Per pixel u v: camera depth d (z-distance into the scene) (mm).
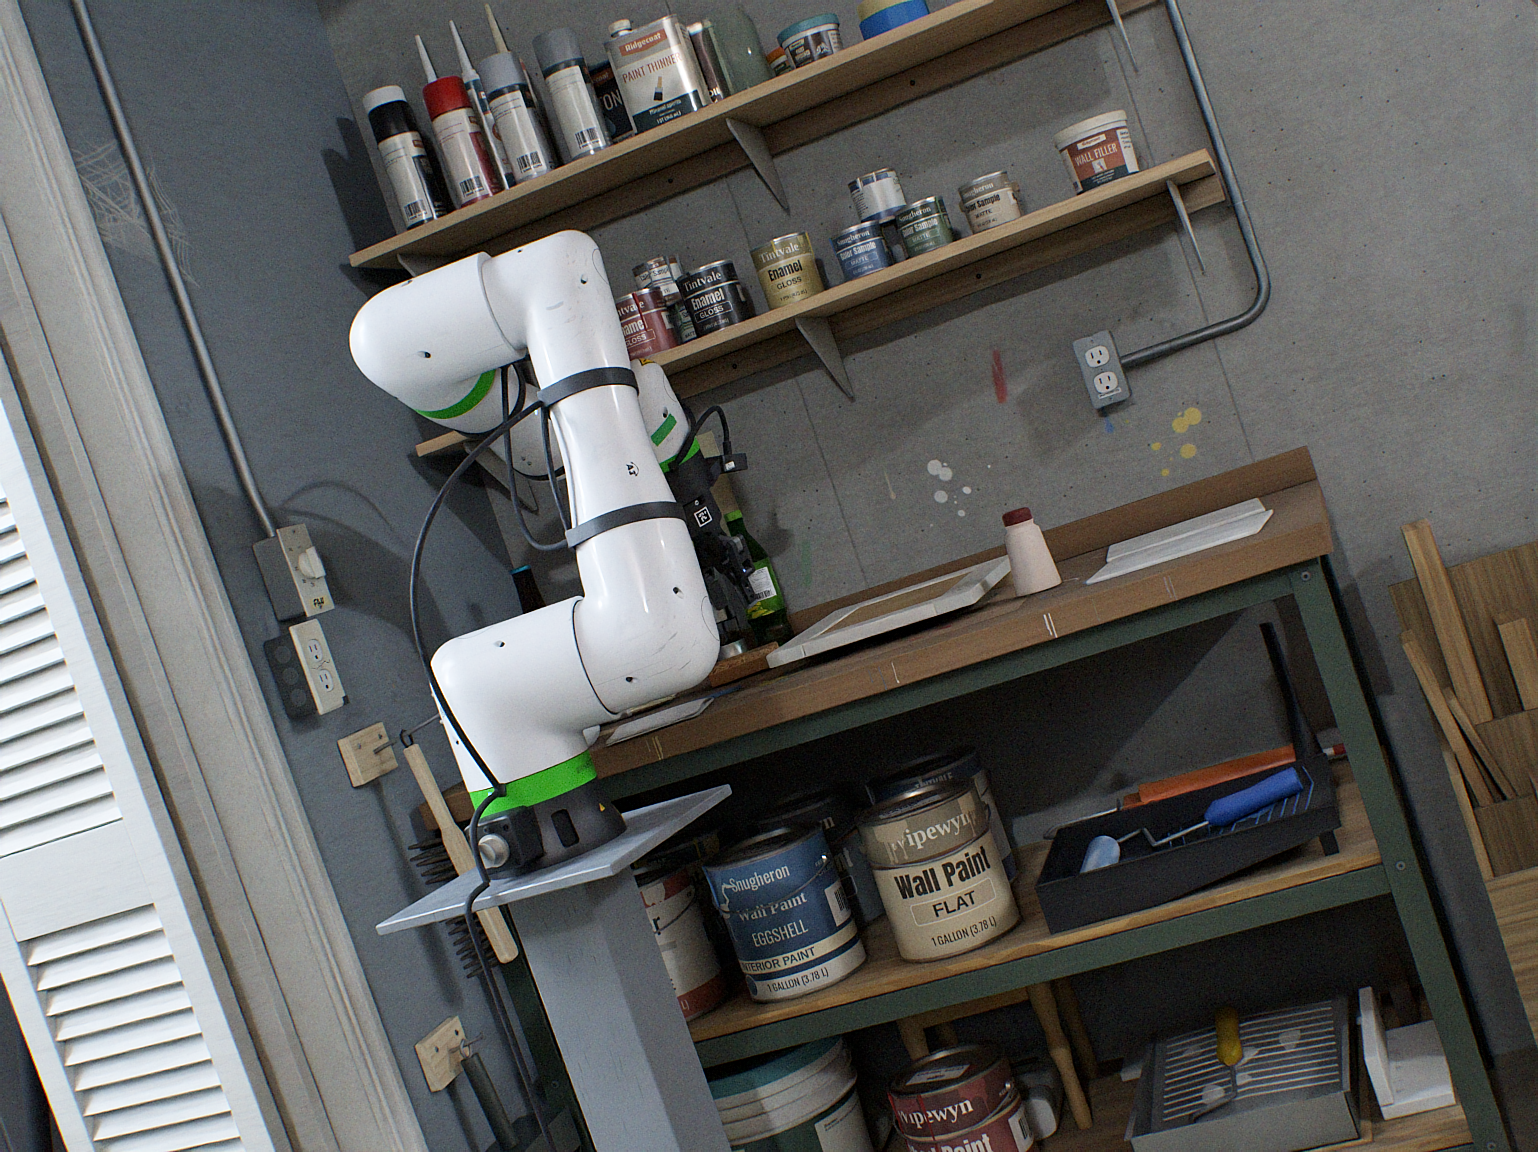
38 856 2227
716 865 2566
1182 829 2603
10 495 2150
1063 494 2884
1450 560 2751
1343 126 2709
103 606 2236
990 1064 2531
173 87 2586
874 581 2979
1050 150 2820
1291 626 2823
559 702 1982
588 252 2082
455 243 2975
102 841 2188
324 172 2933
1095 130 2607
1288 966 2893
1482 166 2668
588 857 1958
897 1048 3075
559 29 2788
